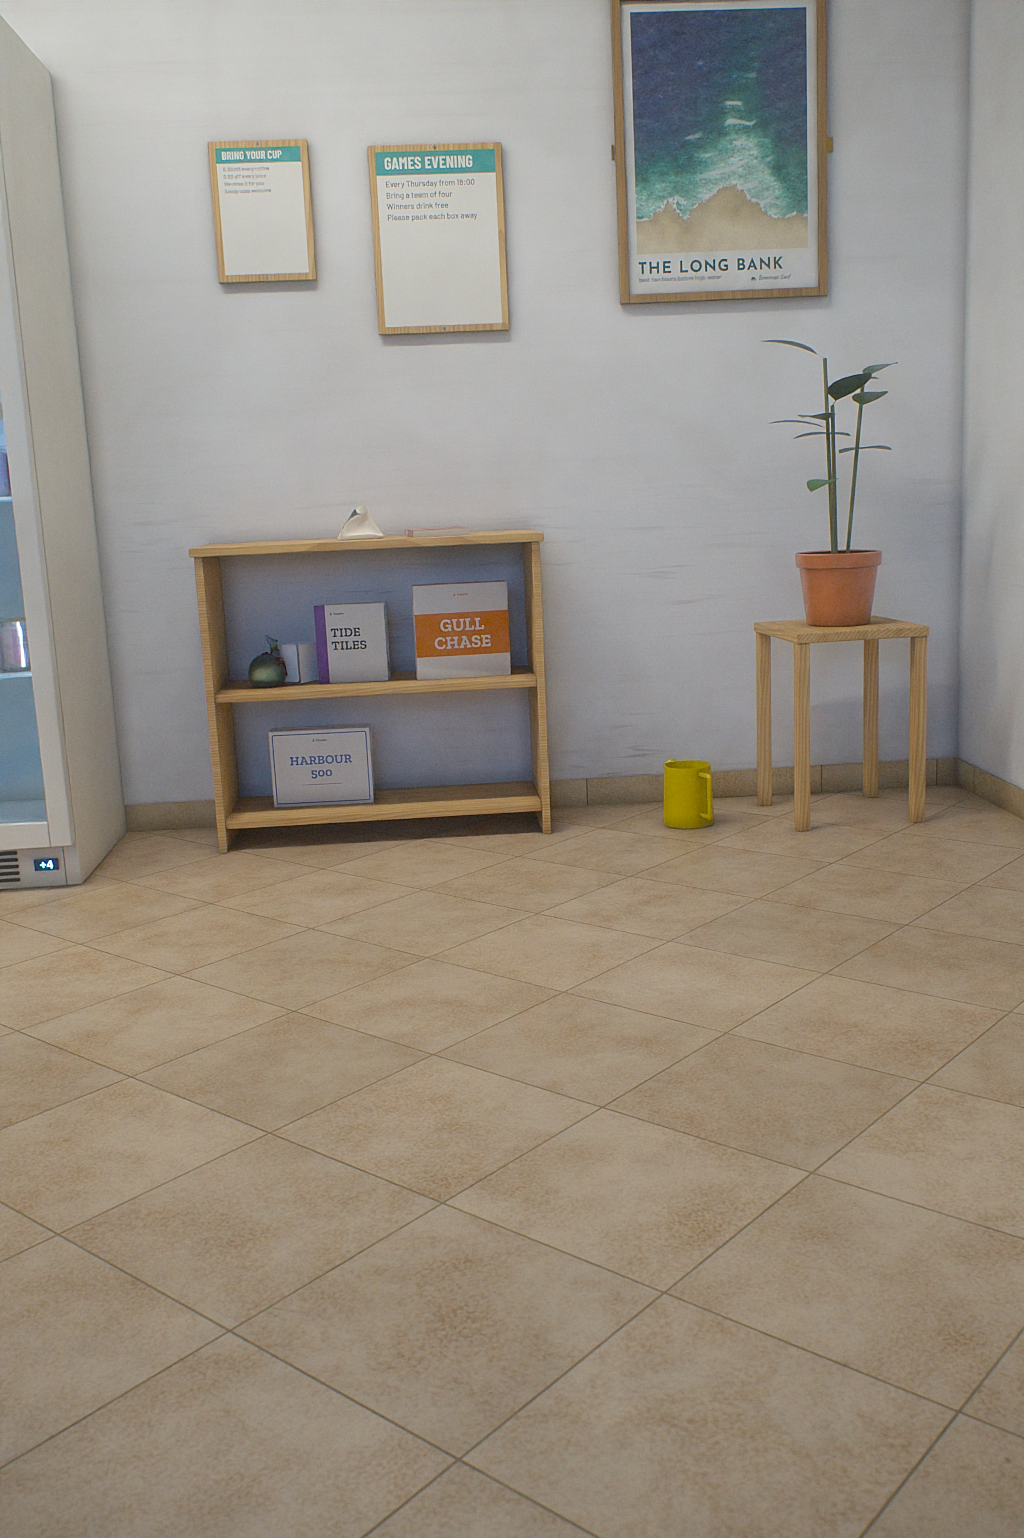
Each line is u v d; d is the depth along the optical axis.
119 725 3.706
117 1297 1.536
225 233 3.472
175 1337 1.457
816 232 3.582
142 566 3.631
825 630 3.388
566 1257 1.577
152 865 3.395
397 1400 1.340
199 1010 2.402
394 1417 1.315
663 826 3.558
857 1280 1.506
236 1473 1.249
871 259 3.615
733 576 3.747
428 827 3.660
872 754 3.749
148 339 3.526
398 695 3.744
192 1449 1.283
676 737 3.820
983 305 3.539
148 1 3.378
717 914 2.810
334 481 3.625
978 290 3.565
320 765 3.592
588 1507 1.188
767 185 3.552
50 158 3.336
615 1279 1.528
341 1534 1.169
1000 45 3.355
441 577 3.692
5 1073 2.168
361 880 3.178
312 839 3.585
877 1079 2.007
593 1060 2.118
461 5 3.430
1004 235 3.393
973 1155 1.771
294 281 3.524
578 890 3.022
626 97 3.487
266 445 3.596
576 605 3.732
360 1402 1.339
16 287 2.990
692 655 3.780
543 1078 2.061
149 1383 1.383
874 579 3.456
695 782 3.497
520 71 3.468
